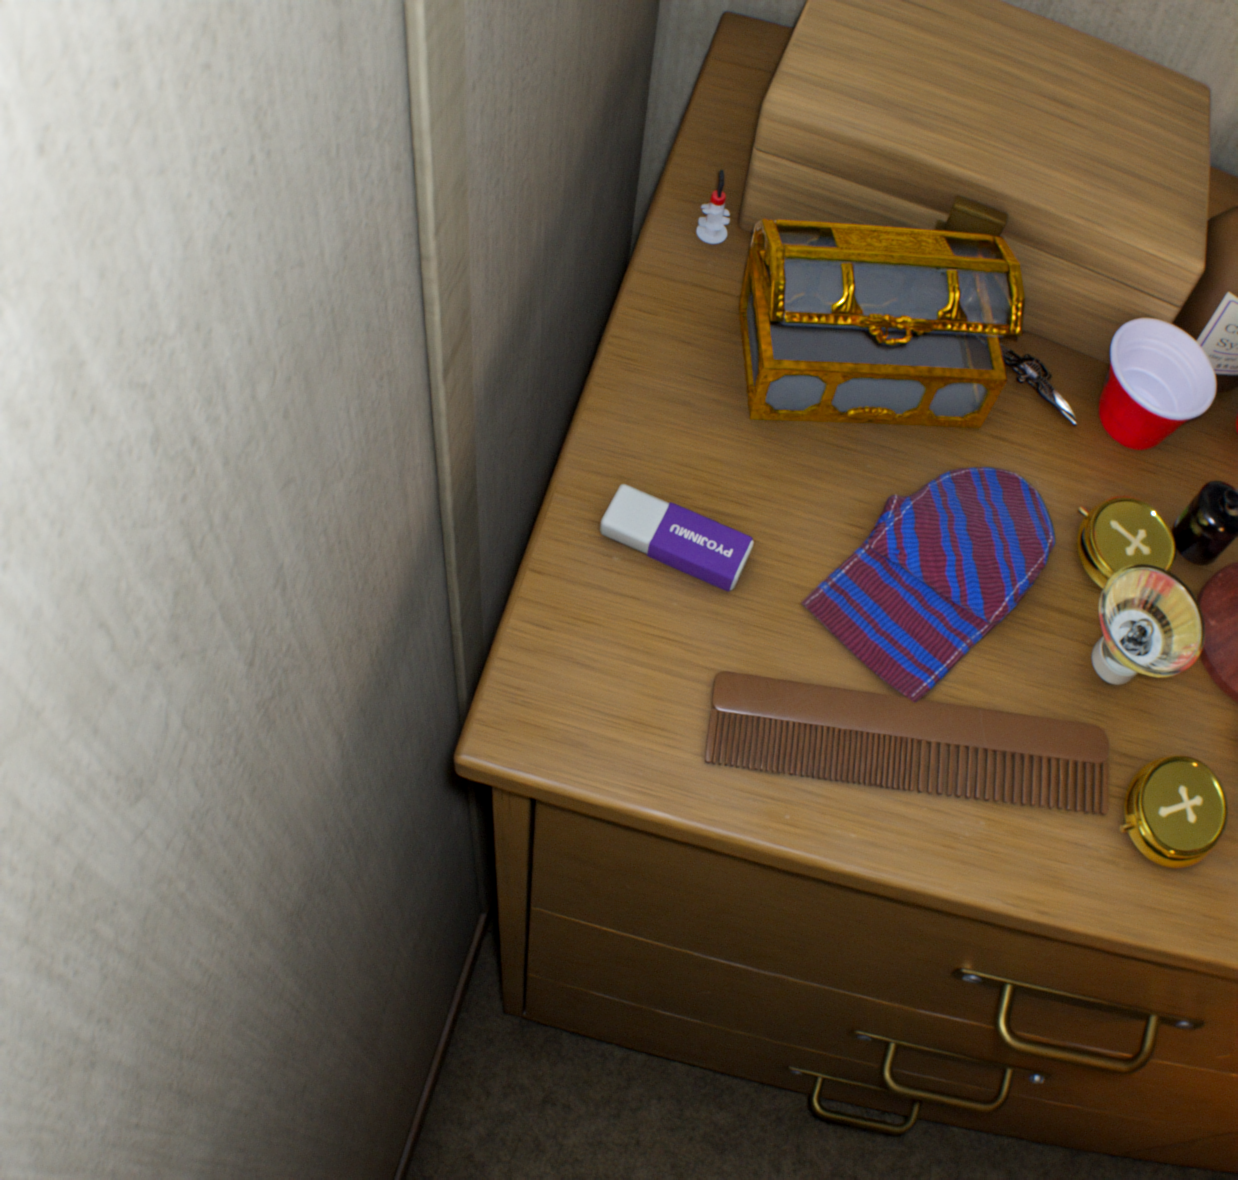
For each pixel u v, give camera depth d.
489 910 1.311
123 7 0.199
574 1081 1.287
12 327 0.201
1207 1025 0.654
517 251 0.587
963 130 0.587
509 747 0.544
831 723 0.550
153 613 0.299
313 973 0.585
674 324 0.638
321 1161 0.740
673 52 0.802
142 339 0.252
